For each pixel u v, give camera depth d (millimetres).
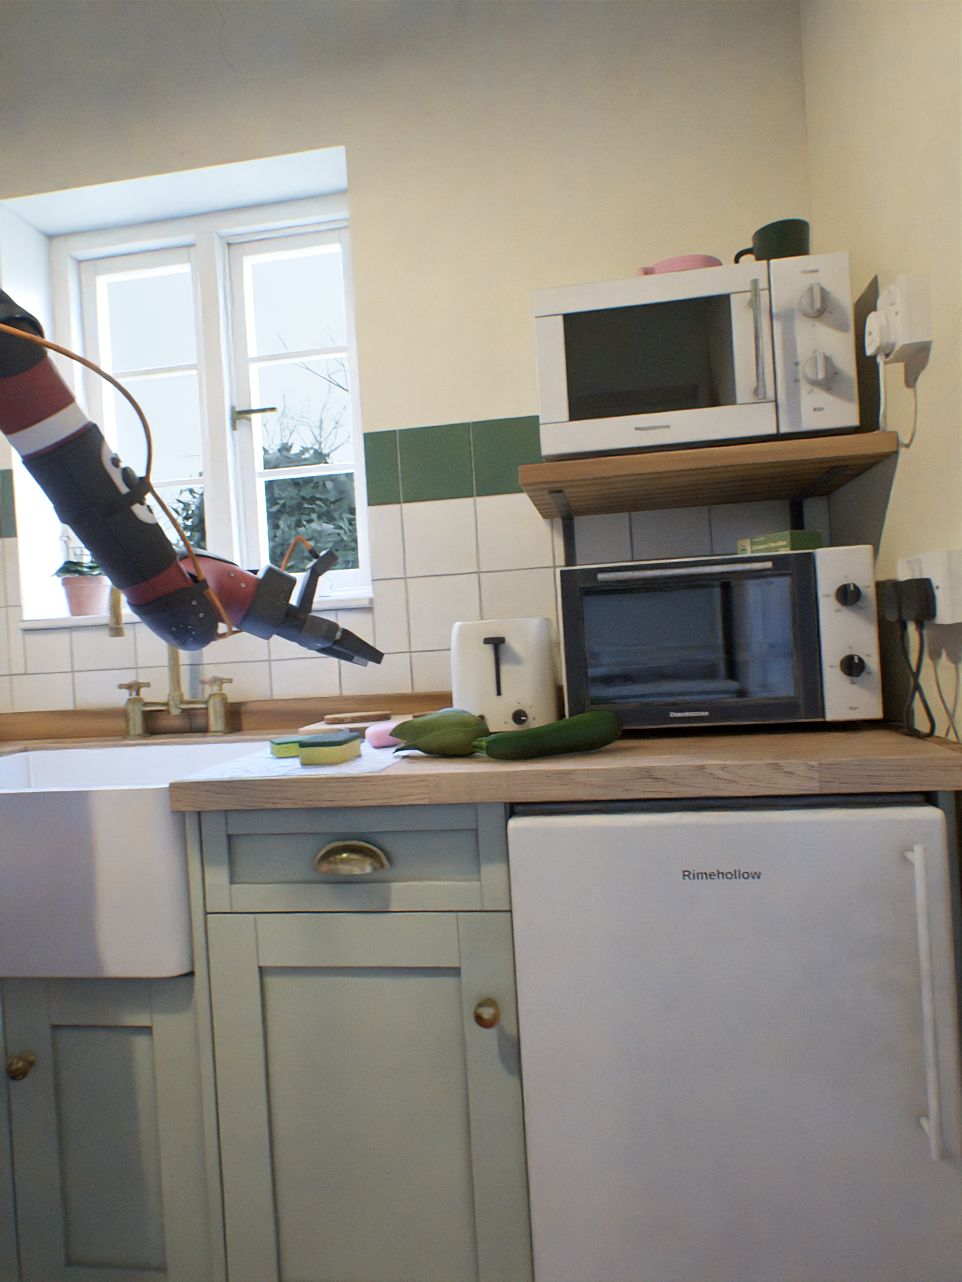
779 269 1211
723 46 1591
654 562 1216
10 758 1602
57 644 1829
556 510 1544
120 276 2050
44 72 1819
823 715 1178
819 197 1509
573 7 1635
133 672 1801
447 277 1681
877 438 1179
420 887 1076
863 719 1162
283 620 1247
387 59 1696
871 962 946
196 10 1761
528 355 1657
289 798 1061
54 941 1142
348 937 1093
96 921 1131
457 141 1675
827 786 957
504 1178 1063
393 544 1706
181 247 2005
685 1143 981
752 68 1583
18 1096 1184
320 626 1238
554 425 1266
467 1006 1068
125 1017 1156
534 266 1653
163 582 1028
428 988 1084
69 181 1813
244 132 1747
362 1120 1100
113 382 877
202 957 1126
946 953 933
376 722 1500
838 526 1514
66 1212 1182
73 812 1133
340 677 1729
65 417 918
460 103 1673
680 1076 981
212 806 1078
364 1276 1102
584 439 1259
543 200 1649
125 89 1789
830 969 953
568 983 1001
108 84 1795
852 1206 952
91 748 1652
